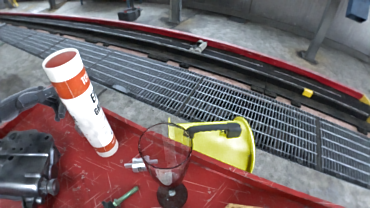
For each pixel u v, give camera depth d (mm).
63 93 213
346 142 1271
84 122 262
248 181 314
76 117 252
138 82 1697
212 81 1727
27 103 286
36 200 234
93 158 347
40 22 2936
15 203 253
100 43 2285
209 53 2055
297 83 1741
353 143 1232
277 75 1818
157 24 2761
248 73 1754
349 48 2522
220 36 2498
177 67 1883
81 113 247
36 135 320
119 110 1421
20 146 283
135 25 2447
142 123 1339
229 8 3248
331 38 2643
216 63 1856
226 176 334
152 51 2047
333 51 2575
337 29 2484
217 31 2630
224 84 1751
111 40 2271
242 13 3159
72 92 217
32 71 1817
